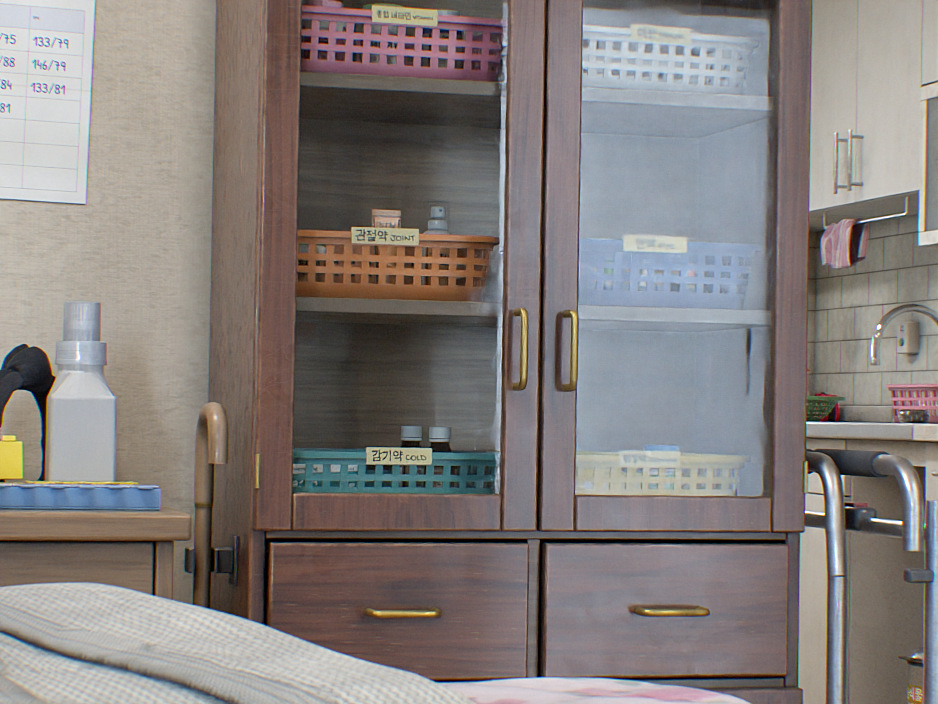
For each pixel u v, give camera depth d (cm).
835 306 745.9
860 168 654.8
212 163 319.2
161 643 105.5
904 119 628.9
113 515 259.2
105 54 315.8
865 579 602.3
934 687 286.0
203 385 318.3
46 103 313.4
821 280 756.8
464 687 125.0
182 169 318.1
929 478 555.5
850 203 661.7
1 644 103.7
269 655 104.8
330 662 104.4
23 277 312.4
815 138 685.0
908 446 567.5
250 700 96.6
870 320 720.8
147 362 316.4
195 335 318.1
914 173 622.3
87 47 315.0
